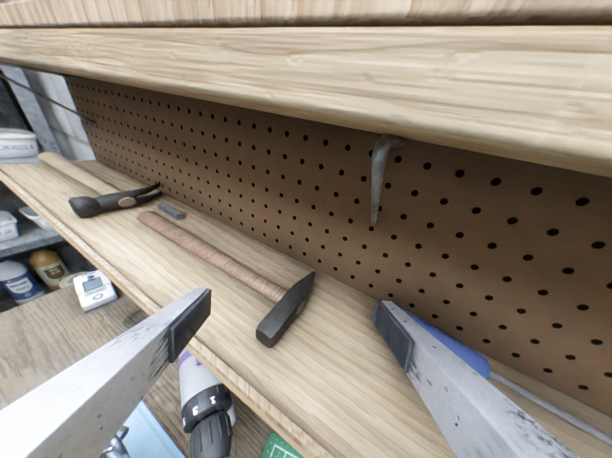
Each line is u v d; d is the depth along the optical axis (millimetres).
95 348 464
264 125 227
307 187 232
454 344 177
